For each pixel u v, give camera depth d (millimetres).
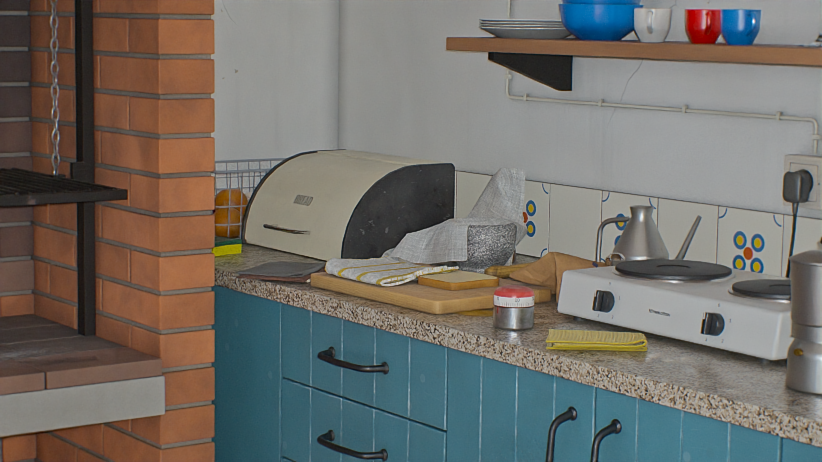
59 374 2989
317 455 3108
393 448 2915
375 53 3908
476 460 2733
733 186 3055
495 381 2682
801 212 2934
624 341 2550
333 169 3524
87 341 3251
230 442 3357
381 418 2938
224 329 3349
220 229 3665
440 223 3310
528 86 3487
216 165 3876
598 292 2692
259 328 3243
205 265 3150
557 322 2764
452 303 2831
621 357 2490
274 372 3209
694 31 2889
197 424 3177
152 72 3075
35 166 3499
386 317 2837
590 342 2541
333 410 3056
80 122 3263
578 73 3364
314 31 3985
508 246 3238
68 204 3386
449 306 2828
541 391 2594
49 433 3536
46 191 3057
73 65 3330
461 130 3672
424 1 3749
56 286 3454
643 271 2732
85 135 3261
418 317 2792
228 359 3344
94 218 3290
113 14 3193
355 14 3962
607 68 3297
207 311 3163
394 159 3531
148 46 3080
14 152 3485
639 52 2903
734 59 2732
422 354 2832
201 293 3152
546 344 2580
